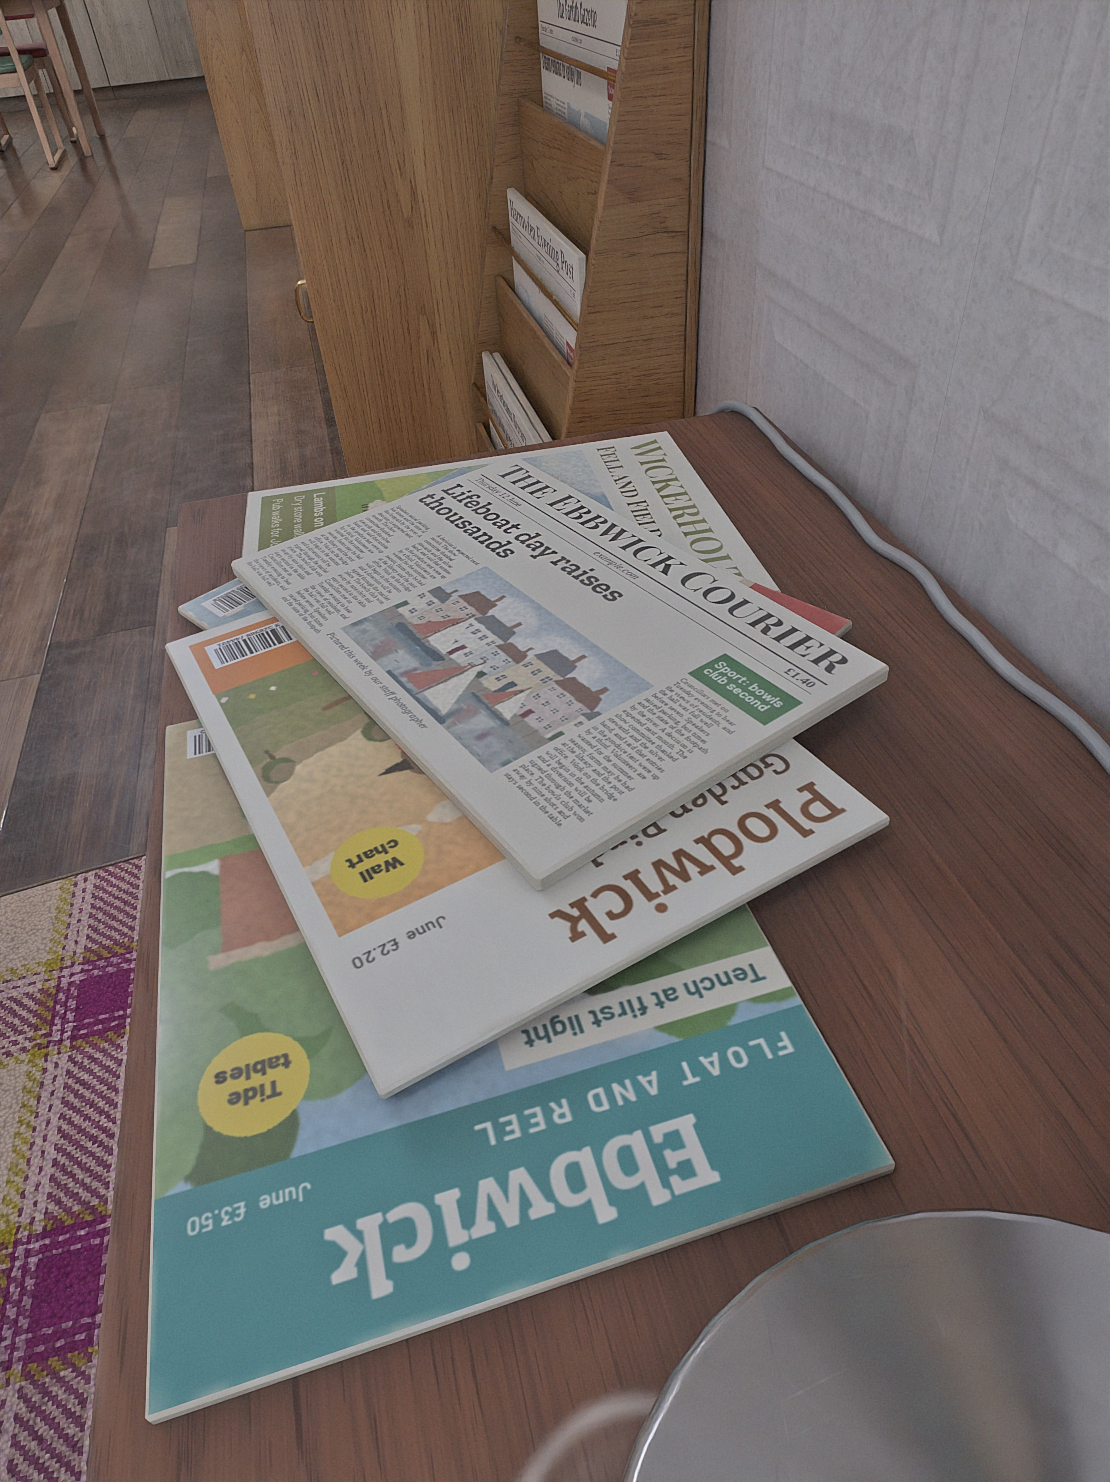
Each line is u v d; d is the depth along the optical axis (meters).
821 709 0.397
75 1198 0.913
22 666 1.601
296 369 2.575
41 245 3.815
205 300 3.107
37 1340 0.822
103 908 1.183
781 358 0.690
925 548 0.562
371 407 1.247
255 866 0.375
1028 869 0.356
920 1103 0.291
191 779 0.416
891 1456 0.206
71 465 2.200
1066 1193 0.269
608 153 0.724
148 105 6.708
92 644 1.637
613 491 0.591
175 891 0.368
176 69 6.977
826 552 0.531
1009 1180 0.272
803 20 0.570
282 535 0.576
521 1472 0.229
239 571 0.512
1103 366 0.404
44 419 2.423
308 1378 0.247
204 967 0.340
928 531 0.555
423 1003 0.312
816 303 0.625
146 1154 0.295
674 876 0.345
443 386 1.253
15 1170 0.937
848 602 0.493
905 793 0.389
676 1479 0.207
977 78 0.440
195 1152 0.289
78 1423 0.774
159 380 2.580
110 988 1.092
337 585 0.493
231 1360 0.246
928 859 0.362
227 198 4.249
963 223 0.470
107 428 2.352
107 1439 0.239
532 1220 0.268
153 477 2.123
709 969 0.326
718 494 0.590
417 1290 0.256
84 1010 1.072
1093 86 0.379
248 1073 0.308
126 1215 0.281
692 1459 0.209
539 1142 0.284
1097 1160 0.275
